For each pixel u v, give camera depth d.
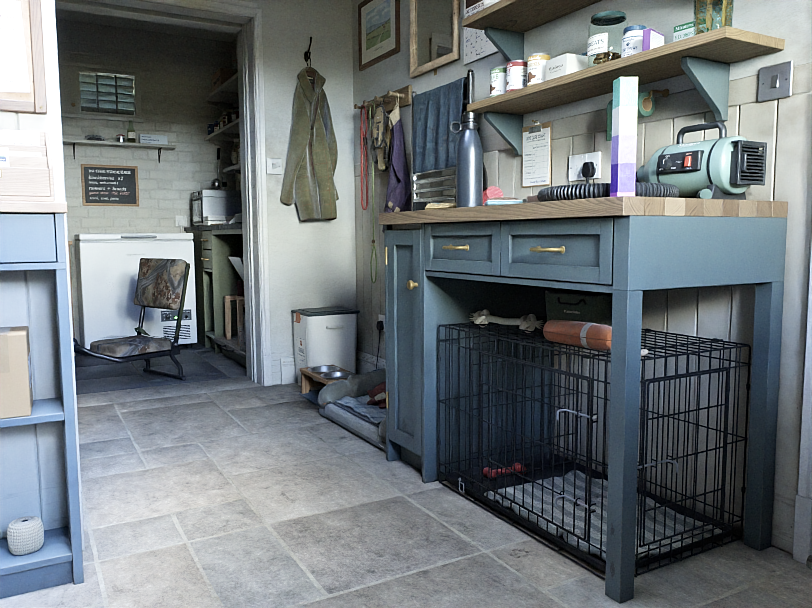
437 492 2.158
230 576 1.632
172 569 1.668
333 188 3.668
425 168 2.943
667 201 1.465
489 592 1.551
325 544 1.798
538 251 1.622
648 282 1.457
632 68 1.847
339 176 3.835
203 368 4.219
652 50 1.741
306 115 3.597
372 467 2.395
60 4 3.292
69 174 4.988
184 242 4.900
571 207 1.535
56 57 1.645
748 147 1.658
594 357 1.586
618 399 1.470
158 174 5.290
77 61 4.952
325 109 3.684
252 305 3.754
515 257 1.771
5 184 1.466
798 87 1.646
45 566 1.576
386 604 1.504
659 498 2.028
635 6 2.063
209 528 1.901
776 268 1.677
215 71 5.436
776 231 1.665
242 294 4.556
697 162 1.694
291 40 3.634
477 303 2.277
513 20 2.372
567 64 2.068
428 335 2.192
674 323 2.001
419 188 3.247
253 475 2.322
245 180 3.784
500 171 2.690
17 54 1.591
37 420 1.530
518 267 1.745
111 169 5.112
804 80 1.632
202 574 1.643
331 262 3.856
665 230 1.470
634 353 1.455
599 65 1.901
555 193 1.600
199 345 5.116
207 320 5.002
